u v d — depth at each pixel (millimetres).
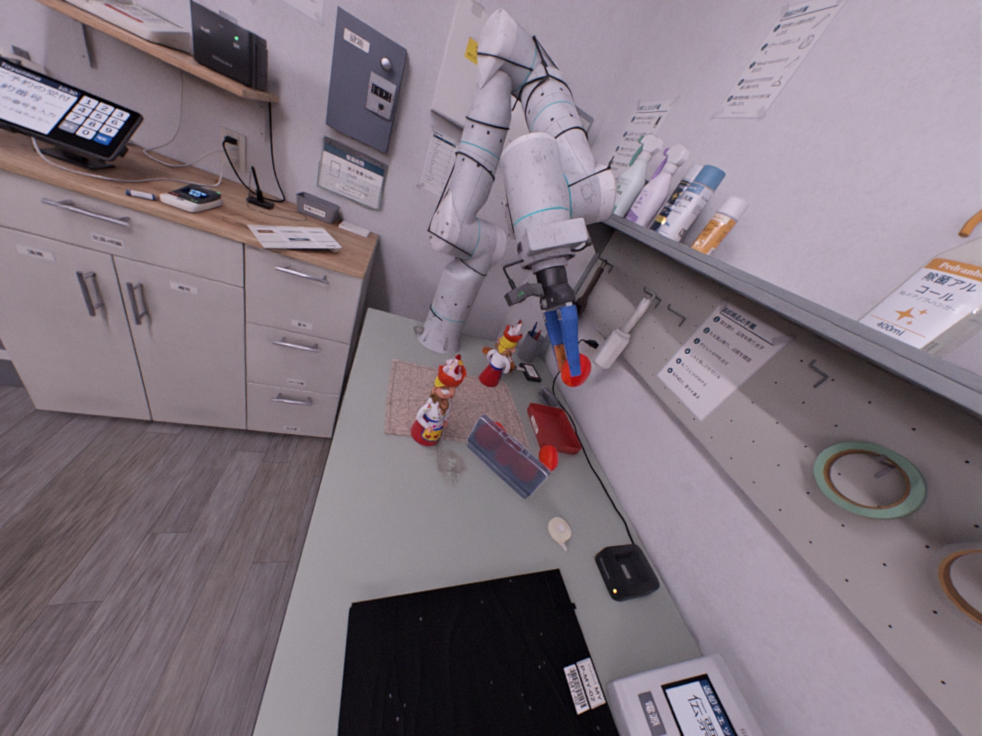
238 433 1340
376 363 836
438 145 1222
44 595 807
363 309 1574
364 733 323
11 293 843
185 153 1082
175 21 906
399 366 862
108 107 785
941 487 377
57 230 784
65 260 825
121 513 989
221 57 838
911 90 496
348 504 522
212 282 933
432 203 1345
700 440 643
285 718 327
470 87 1074
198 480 1145
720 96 813
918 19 506
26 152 743
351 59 983
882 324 370
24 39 869
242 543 1057
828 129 584
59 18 861
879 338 334
